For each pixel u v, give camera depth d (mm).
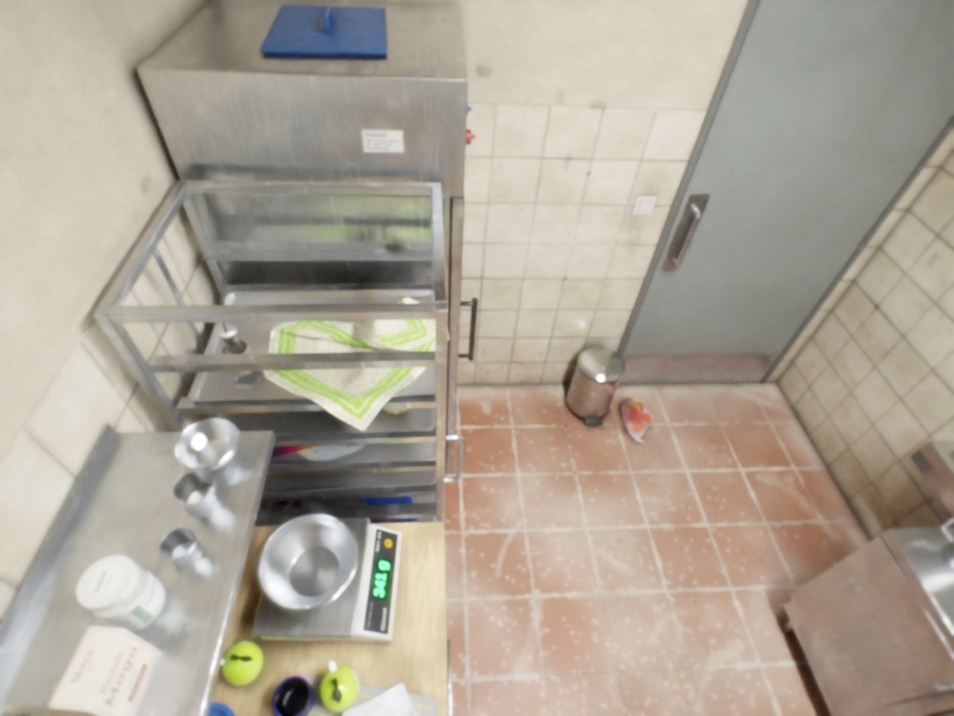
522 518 2468
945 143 2044
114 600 739
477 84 1792
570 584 2267
